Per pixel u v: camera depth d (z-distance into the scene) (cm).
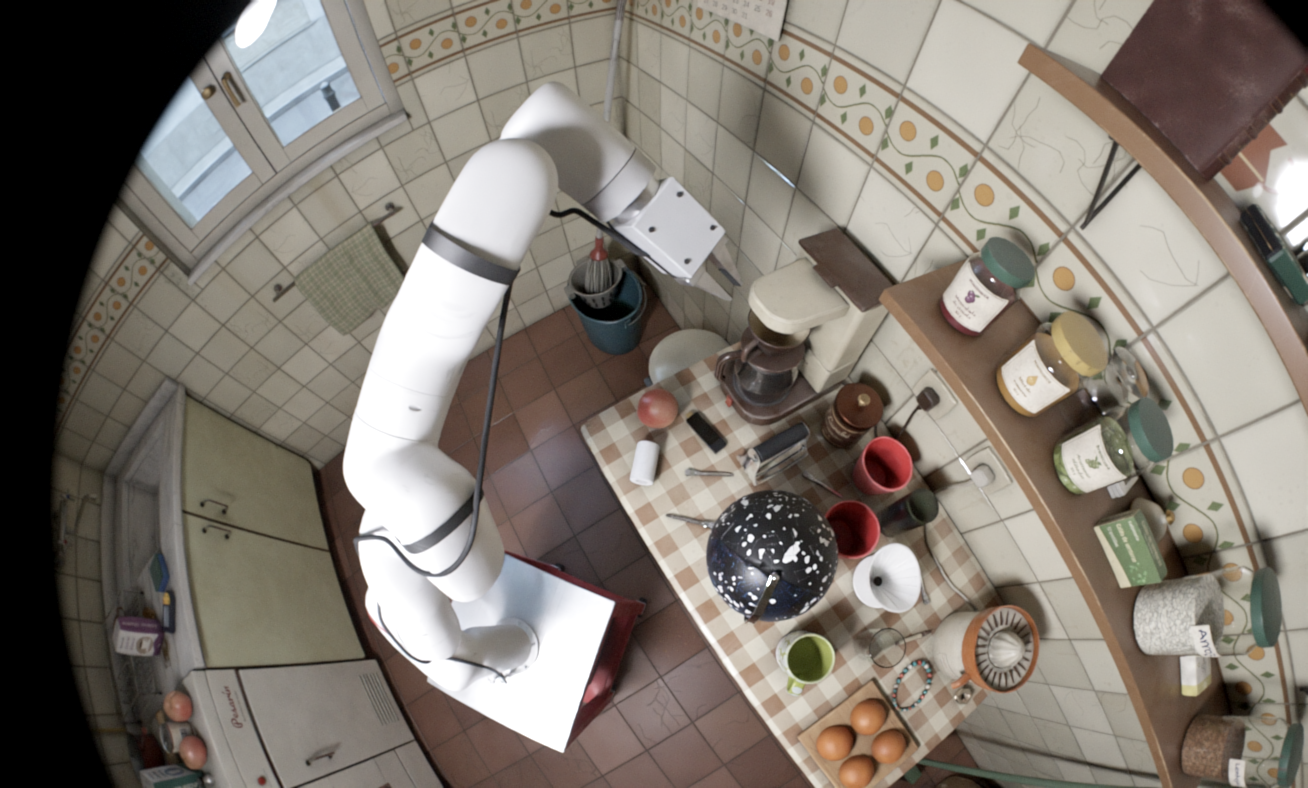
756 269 100.0
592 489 154.1
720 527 59.7
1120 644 37.0
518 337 165.6
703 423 84.5
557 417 159.1
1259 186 14.5
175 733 27.9
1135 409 30.0
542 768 124.9
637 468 77.0
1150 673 36.7
